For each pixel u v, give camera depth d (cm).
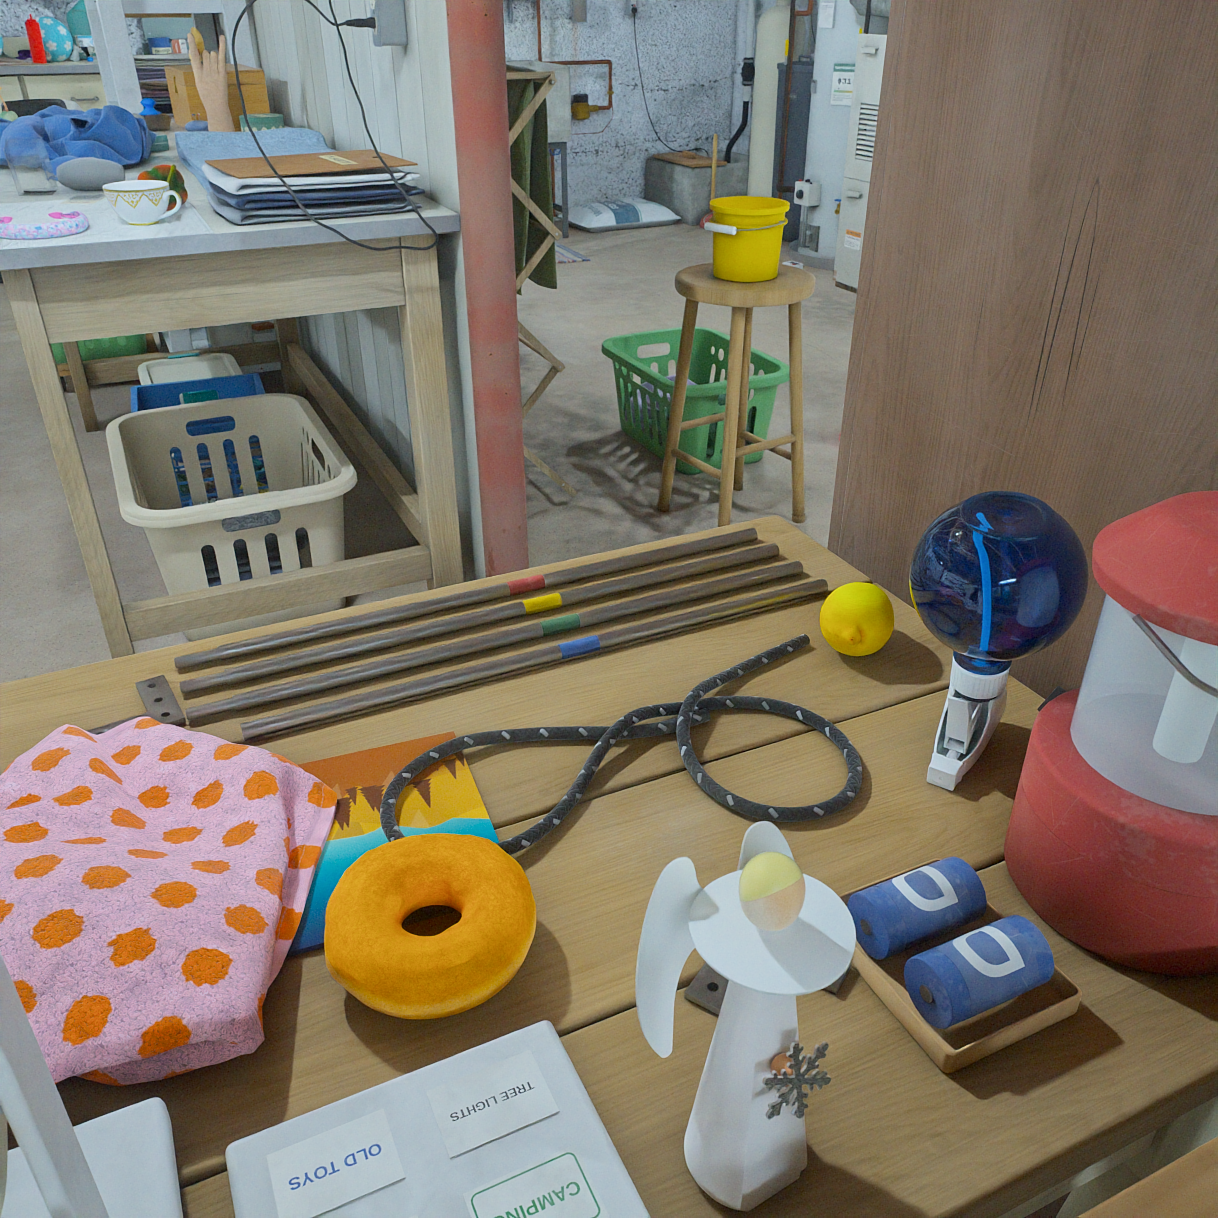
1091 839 50.2
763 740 68.0
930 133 75.8
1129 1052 48.0
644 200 638.1
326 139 265.5
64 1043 44.0
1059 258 68.1
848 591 74.7
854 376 90.1
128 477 219.1
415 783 63.7
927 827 60.9
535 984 51.3
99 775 60.3
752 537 92.0
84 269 168.1
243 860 54.7
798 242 565.8
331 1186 41.0
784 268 255.6
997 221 72.1
